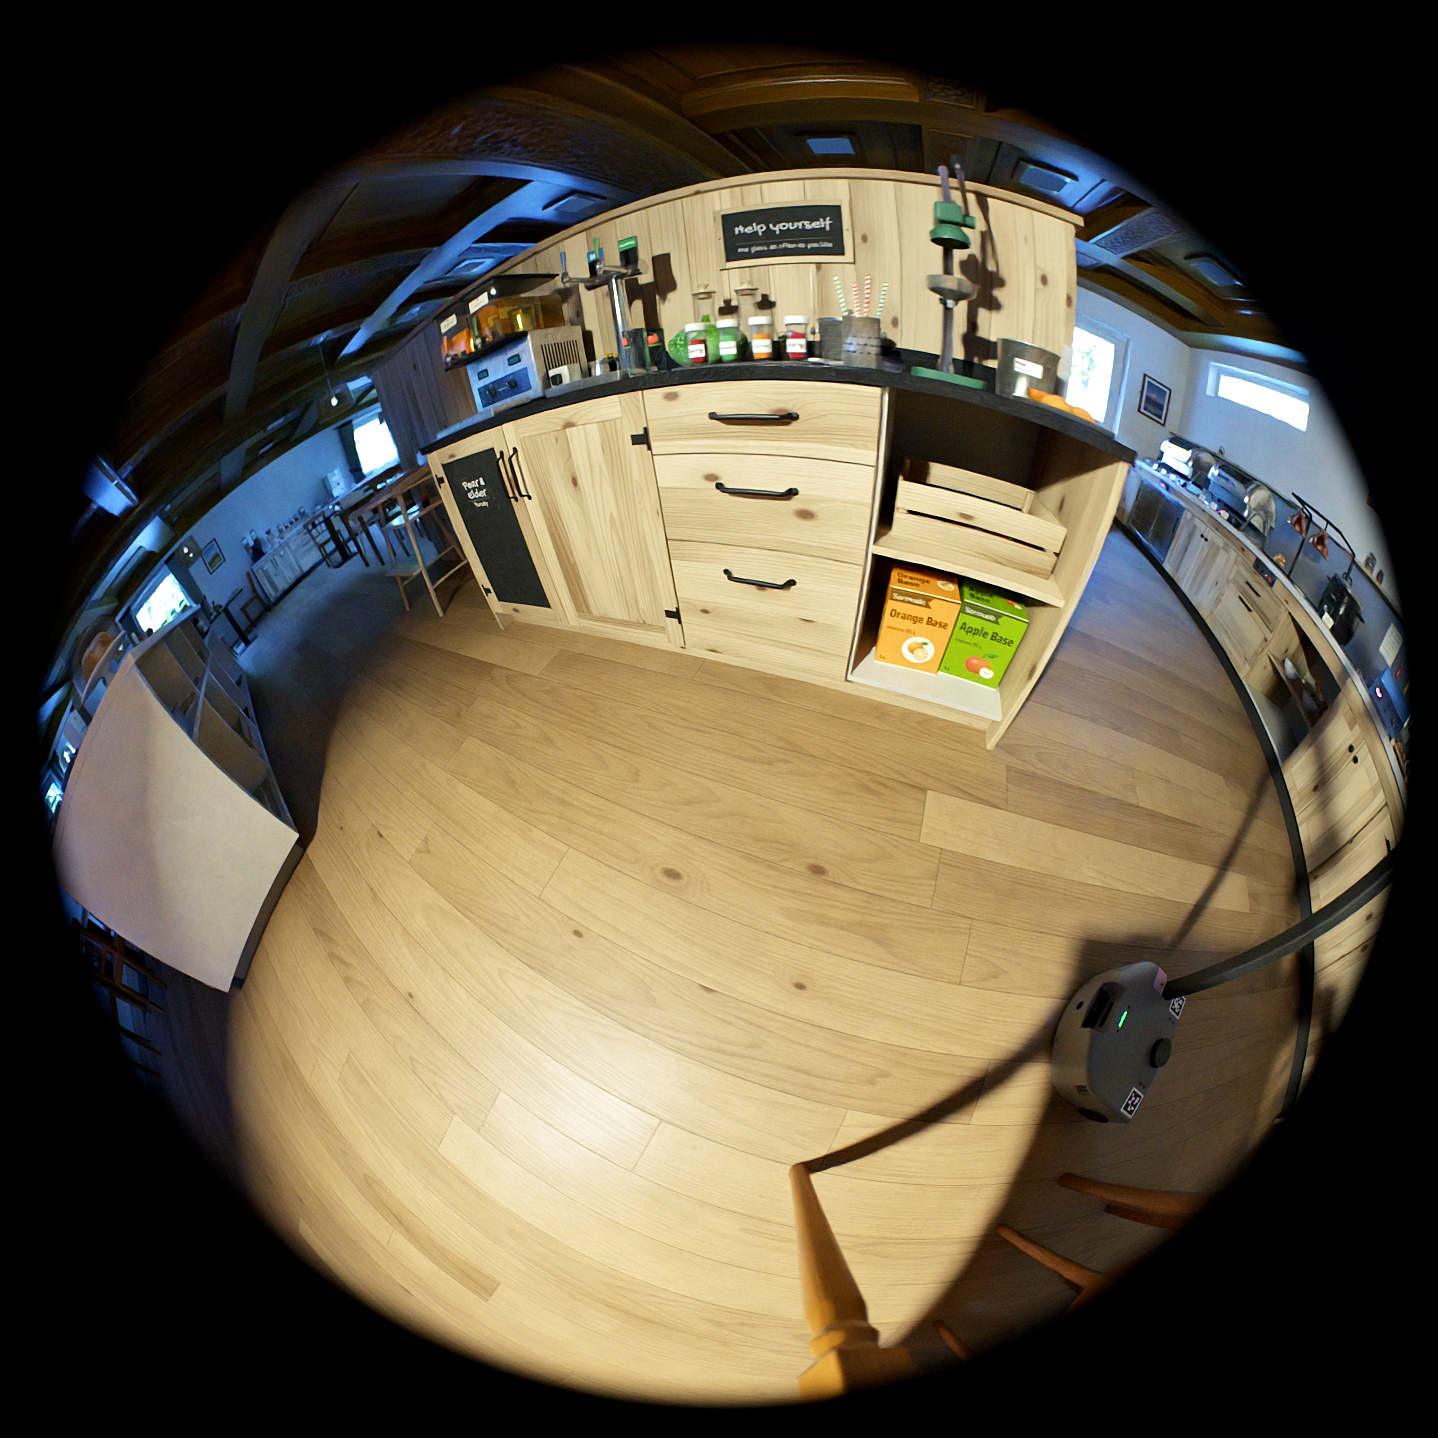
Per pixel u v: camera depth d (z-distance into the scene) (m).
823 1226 0.210
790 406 0.595
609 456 0.815
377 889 0.844
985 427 0.805
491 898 0.848
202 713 0.654
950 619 0.910
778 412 0.613
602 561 1.098
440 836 0.966
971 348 0.641
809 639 1.024
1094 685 1.140
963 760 1.007
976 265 0.410
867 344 0.463
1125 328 0.978
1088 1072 0.325
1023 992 0.590
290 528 3.519
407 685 1.451
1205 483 1.109
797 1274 0.217
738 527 0.854
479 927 0.796
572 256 0.679
